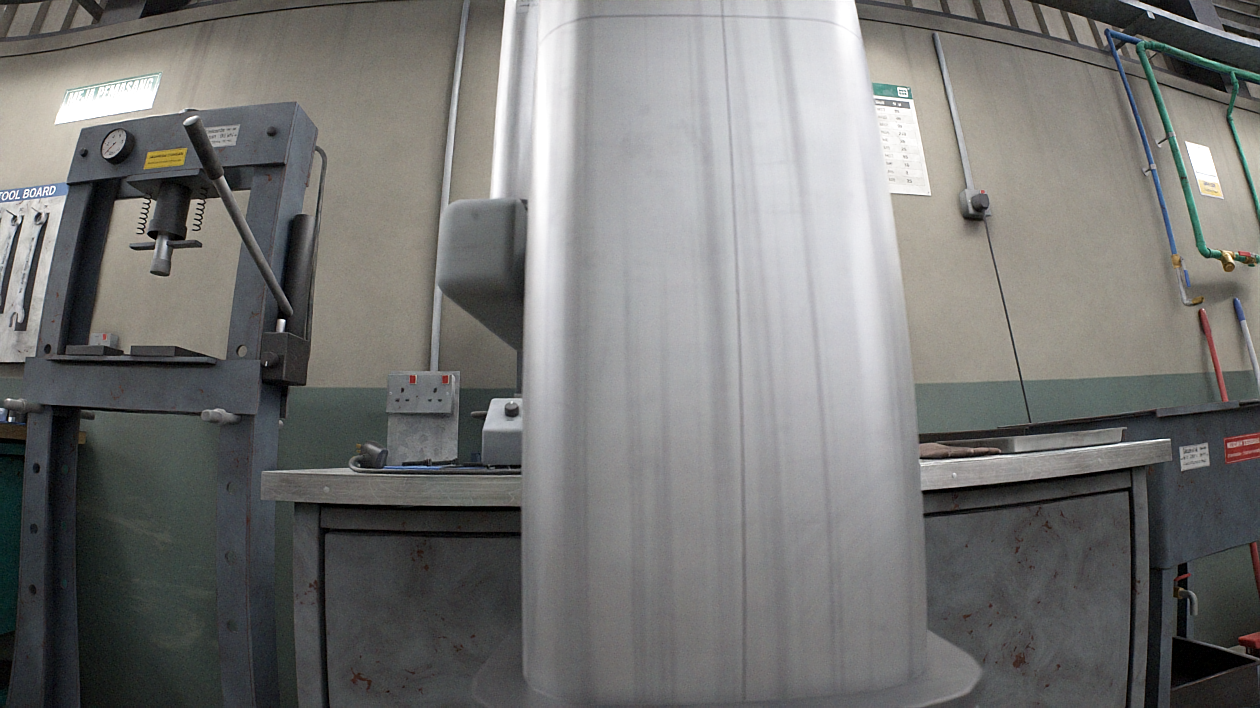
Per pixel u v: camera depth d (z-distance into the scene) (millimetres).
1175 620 1476
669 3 345
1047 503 841
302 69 1609
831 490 284
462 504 729
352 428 1413
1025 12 2239
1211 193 1844
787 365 298
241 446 1022
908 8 1998
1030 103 1815
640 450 290
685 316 304
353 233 1517
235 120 1144
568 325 308
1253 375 1695
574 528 285
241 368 1039
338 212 1525
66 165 1482
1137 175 1809
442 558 754
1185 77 2136
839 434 290
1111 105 1867
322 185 1292
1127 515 847
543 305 319
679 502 285
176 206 1133
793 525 281
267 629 1012
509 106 547
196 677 1233
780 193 317
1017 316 1634
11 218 1391
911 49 1807
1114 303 1682
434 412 1197
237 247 1481
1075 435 892
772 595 274
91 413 1149
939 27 1838
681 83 333
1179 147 1874
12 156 1469
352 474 725
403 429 1219
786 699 262
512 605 750
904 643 272
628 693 266
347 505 855
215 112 1144
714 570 278
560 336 308
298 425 1401
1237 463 960
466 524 766
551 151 336
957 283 1637
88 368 1004
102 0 1900
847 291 305
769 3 345
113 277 1428
